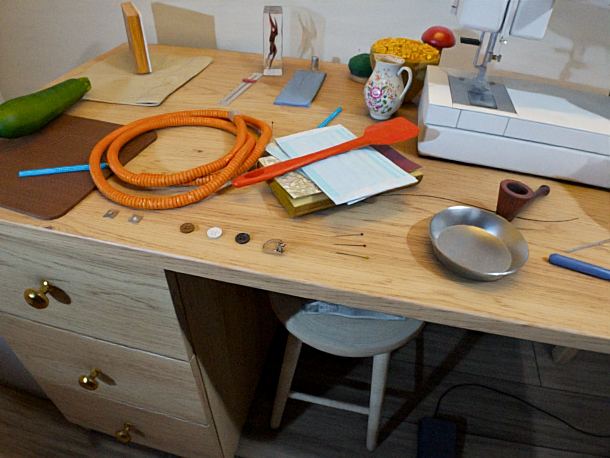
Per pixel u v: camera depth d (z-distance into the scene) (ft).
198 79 2.383
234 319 2.470
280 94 2.241
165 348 1.824
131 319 1.727
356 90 2.364
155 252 1.295
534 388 3.656
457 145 1.729
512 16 1.436
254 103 2.157
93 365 2.135
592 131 1.557
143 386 2.158
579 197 1.659
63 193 1.475
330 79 2.474
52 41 3.089
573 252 1.393
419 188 1.635
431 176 1.707
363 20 2.566
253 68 2.557
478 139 1.691
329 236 1.390
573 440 3.284
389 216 1.488
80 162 1.637
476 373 3.761
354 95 2.306
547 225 1.501
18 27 3.059
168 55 2.695
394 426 3.355
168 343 1.789
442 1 2.395
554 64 2.473
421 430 3.297
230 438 2.890
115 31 2.941
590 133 1.564
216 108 2.092
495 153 1.713
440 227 1.406
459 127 1.676
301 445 3.204
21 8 2.947
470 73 1.951
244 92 2.262
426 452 3.104
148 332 1.766
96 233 1.342
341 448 3.201
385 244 1.374
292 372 2.819
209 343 2.078
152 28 2.875
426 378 3.705
